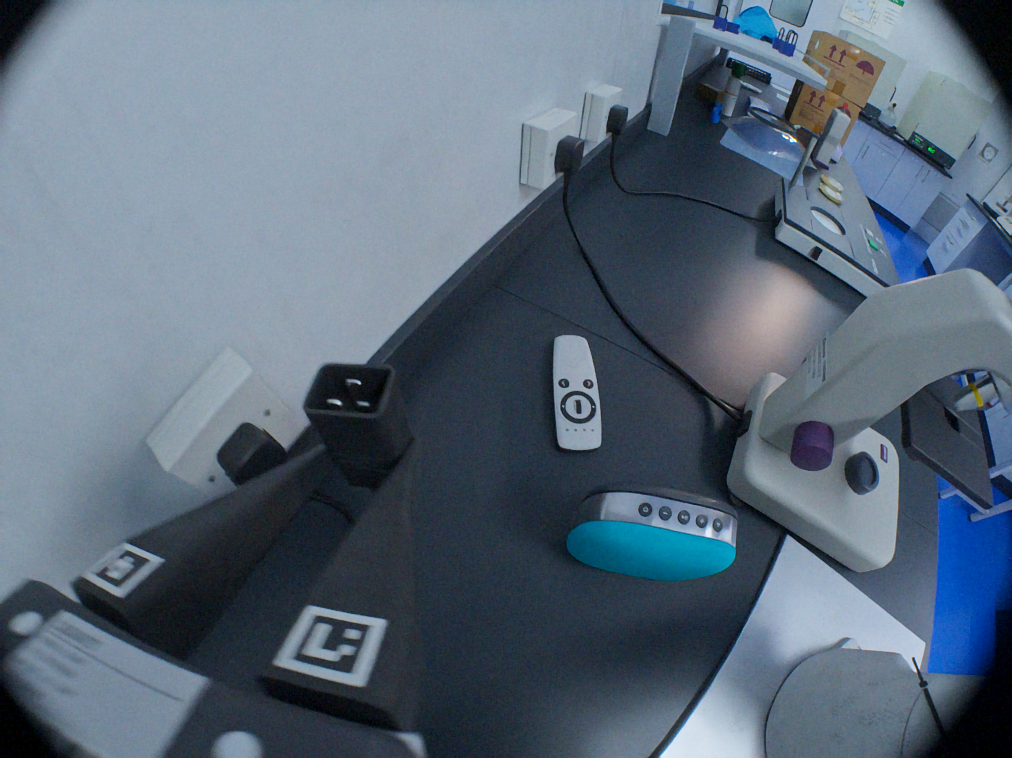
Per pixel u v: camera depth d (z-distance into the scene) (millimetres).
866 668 171
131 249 130
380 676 50
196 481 191
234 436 204
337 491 356
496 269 495
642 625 286
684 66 669
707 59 1529
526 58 325
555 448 385
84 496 140
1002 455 952
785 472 306
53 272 96
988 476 149
